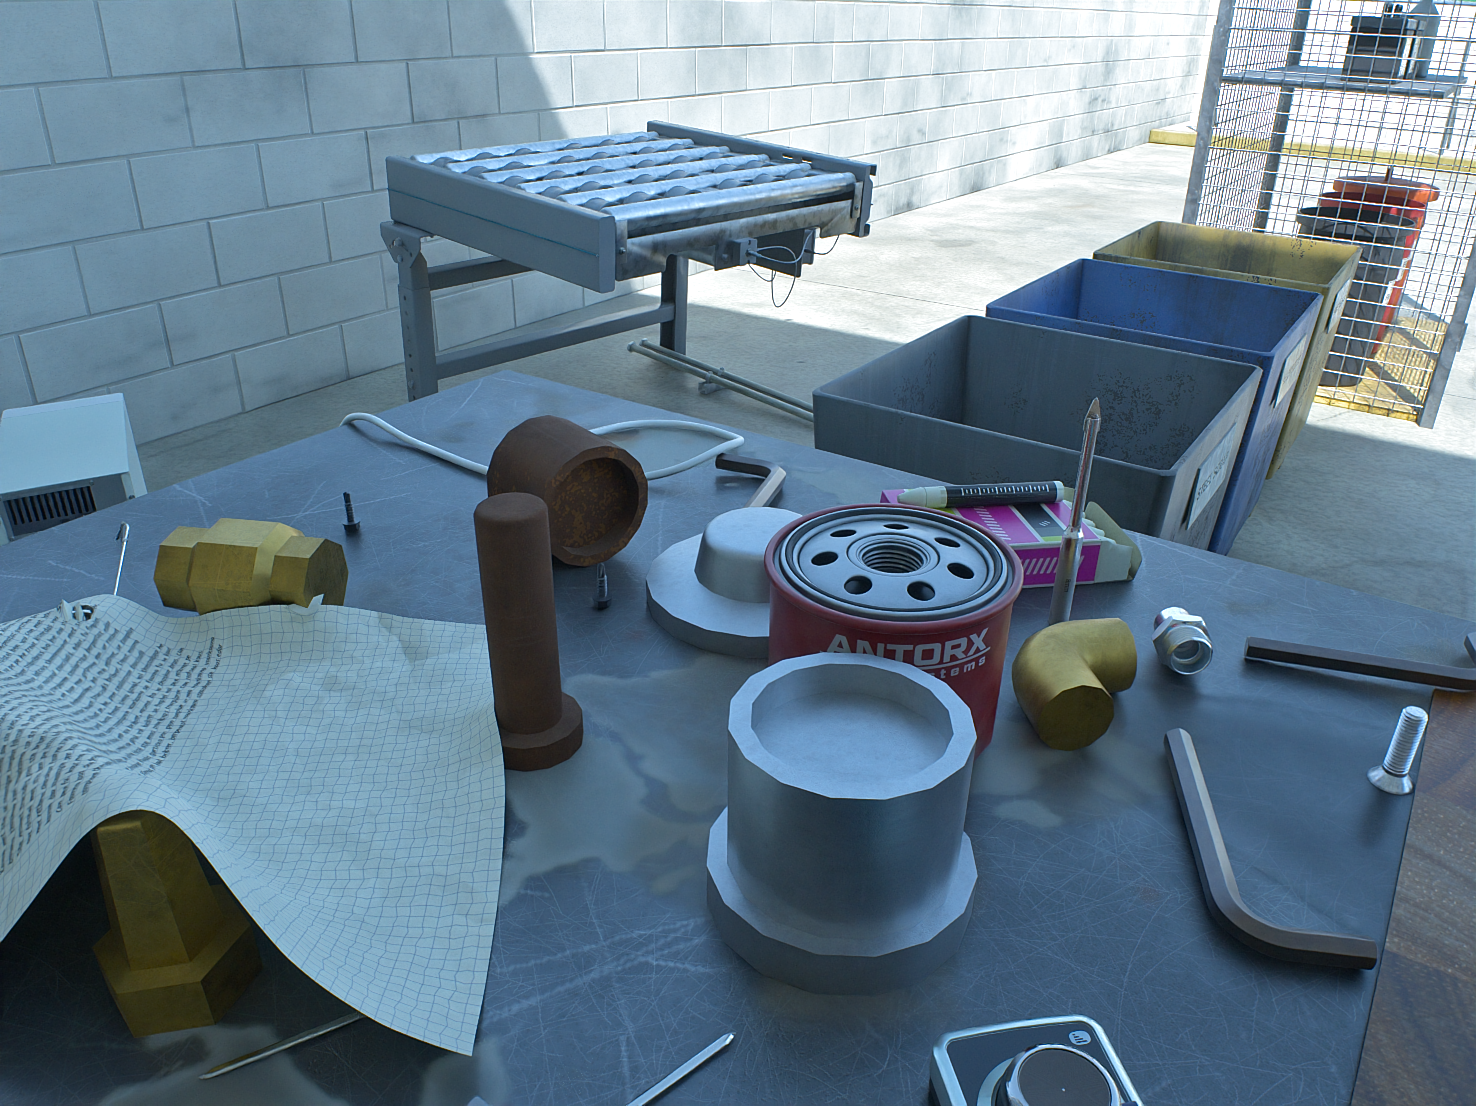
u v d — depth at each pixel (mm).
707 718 472
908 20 6102
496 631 419
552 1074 313
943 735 357
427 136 3646
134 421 3079
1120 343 1945
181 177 2994
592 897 376
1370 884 382
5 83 2562
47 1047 315
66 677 459
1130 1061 317
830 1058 319
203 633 510
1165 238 3093
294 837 399
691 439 770
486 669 495
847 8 5550
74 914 364
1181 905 374
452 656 506
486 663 501
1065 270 2502
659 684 495
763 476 707
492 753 431
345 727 460
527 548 402
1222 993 339
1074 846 401
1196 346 1956
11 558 599
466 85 3719
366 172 3490
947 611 388
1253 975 346
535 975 345
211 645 506
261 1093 304
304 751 446
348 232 3497
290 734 454
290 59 3161
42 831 317
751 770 328
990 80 7224
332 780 429
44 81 2633
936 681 366
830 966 334
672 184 2695
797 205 2906
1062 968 349
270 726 457
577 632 535
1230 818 415
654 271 2520
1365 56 3096
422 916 366
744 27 4895
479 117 3809
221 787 424
